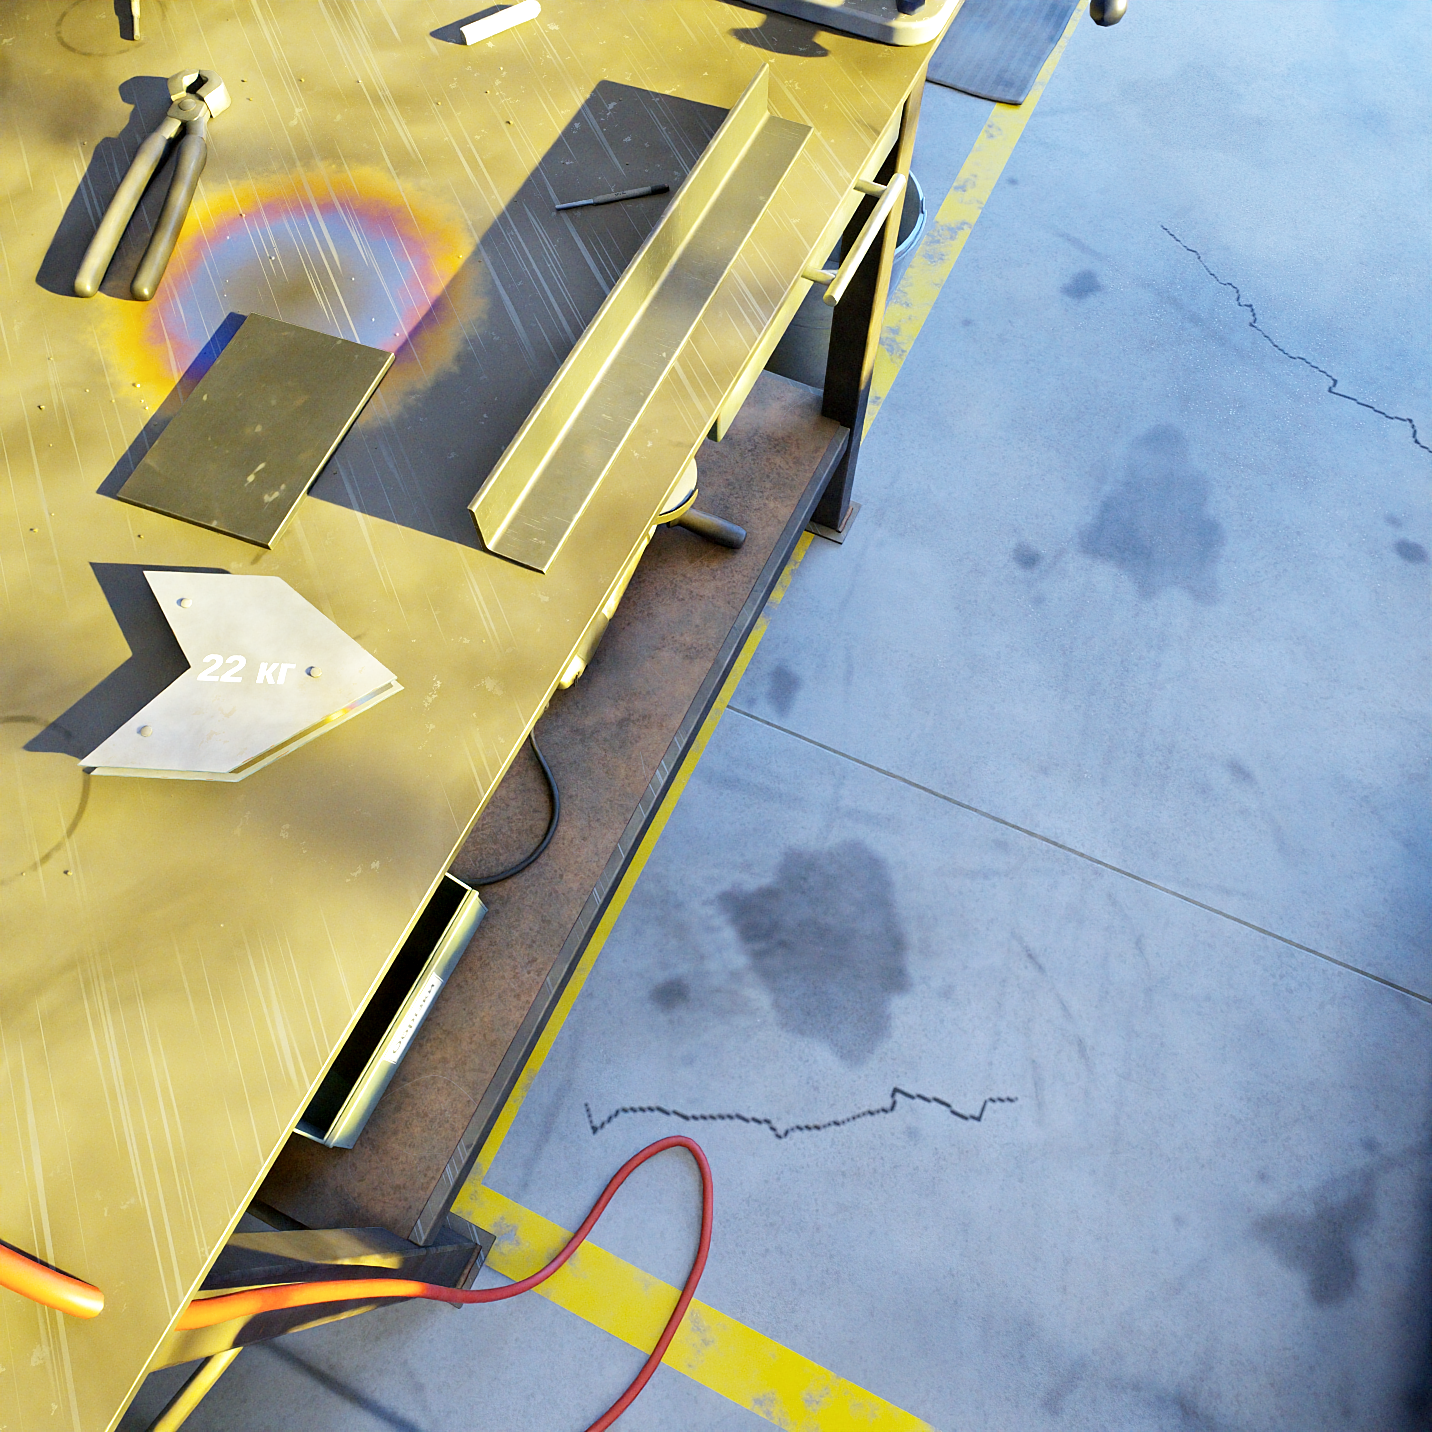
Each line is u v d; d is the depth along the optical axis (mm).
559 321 670
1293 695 1502
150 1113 471
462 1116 1039
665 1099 1276
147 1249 448
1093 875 1392
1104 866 1400
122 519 607
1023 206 1922
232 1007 491
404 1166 1020
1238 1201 1226
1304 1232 1212
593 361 631
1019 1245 1208
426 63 778
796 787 1446
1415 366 1758
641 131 745
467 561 594
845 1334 1171
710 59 779
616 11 803
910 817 1427
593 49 784
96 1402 425
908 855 1404
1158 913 1370
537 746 1195
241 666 550
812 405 1415
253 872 518
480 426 635
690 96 761
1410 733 1476
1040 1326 1174
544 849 1151
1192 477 1664
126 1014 489
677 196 660
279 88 767
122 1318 438
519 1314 1181
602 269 689
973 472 1670
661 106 757
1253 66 2085
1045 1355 1162
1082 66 2087
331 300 678
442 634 574
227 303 678
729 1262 1202
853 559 1602
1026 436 1700
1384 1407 1140
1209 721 1485
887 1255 1204
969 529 1624
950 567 1595
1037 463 1677
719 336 664
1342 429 1703
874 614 1561
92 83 770
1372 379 1747
